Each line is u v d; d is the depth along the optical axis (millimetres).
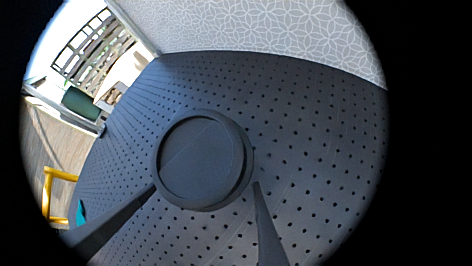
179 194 75
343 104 139
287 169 147
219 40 307
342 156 114
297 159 147
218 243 134
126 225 202
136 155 284
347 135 120
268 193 153
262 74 237
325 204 101
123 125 378
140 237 178
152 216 193
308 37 162
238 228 136
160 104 333
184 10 255
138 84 474
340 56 140
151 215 195
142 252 159
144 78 474
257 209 55
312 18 125
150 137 290
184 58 404
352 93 134
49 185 490
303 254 79
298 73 202
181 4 239
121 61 972
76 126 1728
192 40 358
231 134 78
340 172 108
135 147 299
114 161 316
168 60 454
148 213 199
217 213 158
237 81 256
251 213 140
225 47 320
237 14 207
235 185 66
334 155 122
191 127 101
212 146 82
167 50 484
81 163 1884
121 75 708
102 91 786
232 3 187
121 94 2268
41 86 1427
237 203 155
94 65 1636
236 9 197
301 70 201
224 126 83
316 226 92
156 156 96
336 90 153
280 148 165
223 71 289
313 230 91
